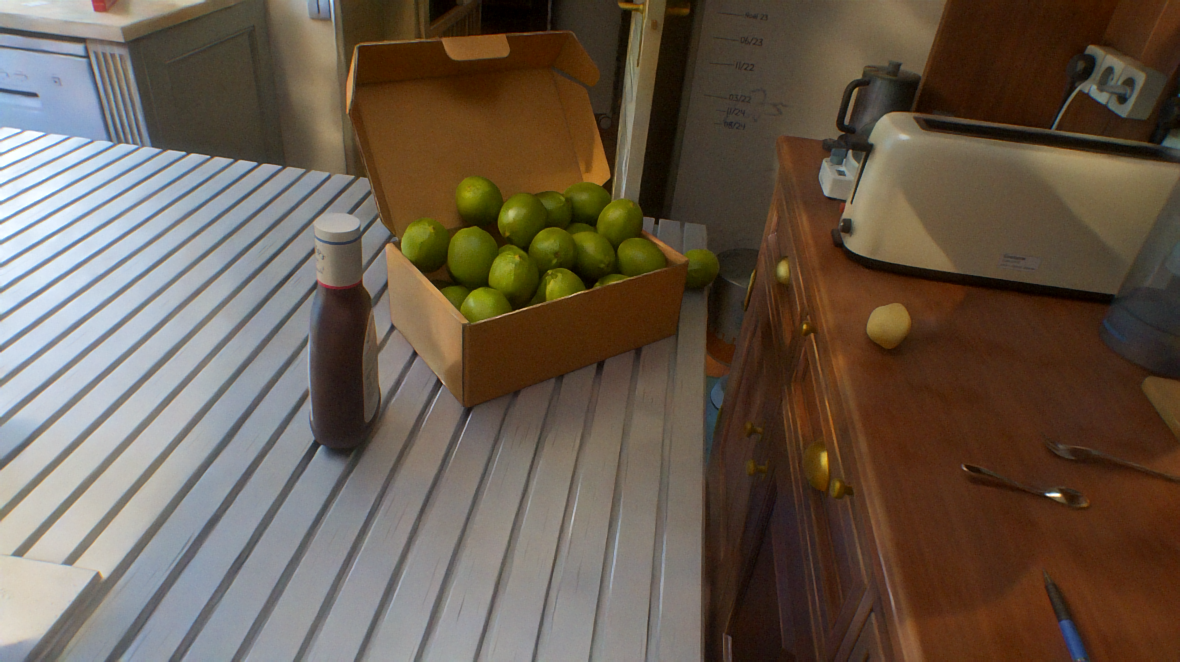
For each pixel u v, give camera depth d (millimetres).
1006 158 892
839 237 1026
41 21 1639
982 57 1294
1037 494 660
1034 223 923
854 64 2088
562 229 997
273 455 759
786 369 1115
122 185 1230
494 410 849
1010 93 1320
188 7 1841
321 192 1279
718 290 2238
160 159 1329
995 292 973
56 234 1091
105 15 1693
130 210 1173
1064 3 1236
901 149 910
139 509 687
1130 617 559
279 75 2304
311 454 778
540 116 1047
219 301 978
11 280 973
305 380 862
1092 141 943
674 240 1252
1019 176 897
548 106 1056
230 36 2048
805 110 2171
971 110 1343
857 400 751
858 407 742
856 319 883
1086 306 965
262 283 1024
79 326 918
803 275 1091
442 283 944
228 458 750
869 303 918
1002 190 907
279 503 720
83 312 930
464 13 3108
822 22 2040
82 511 679
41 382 817
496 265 855
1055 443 716
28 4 1707
